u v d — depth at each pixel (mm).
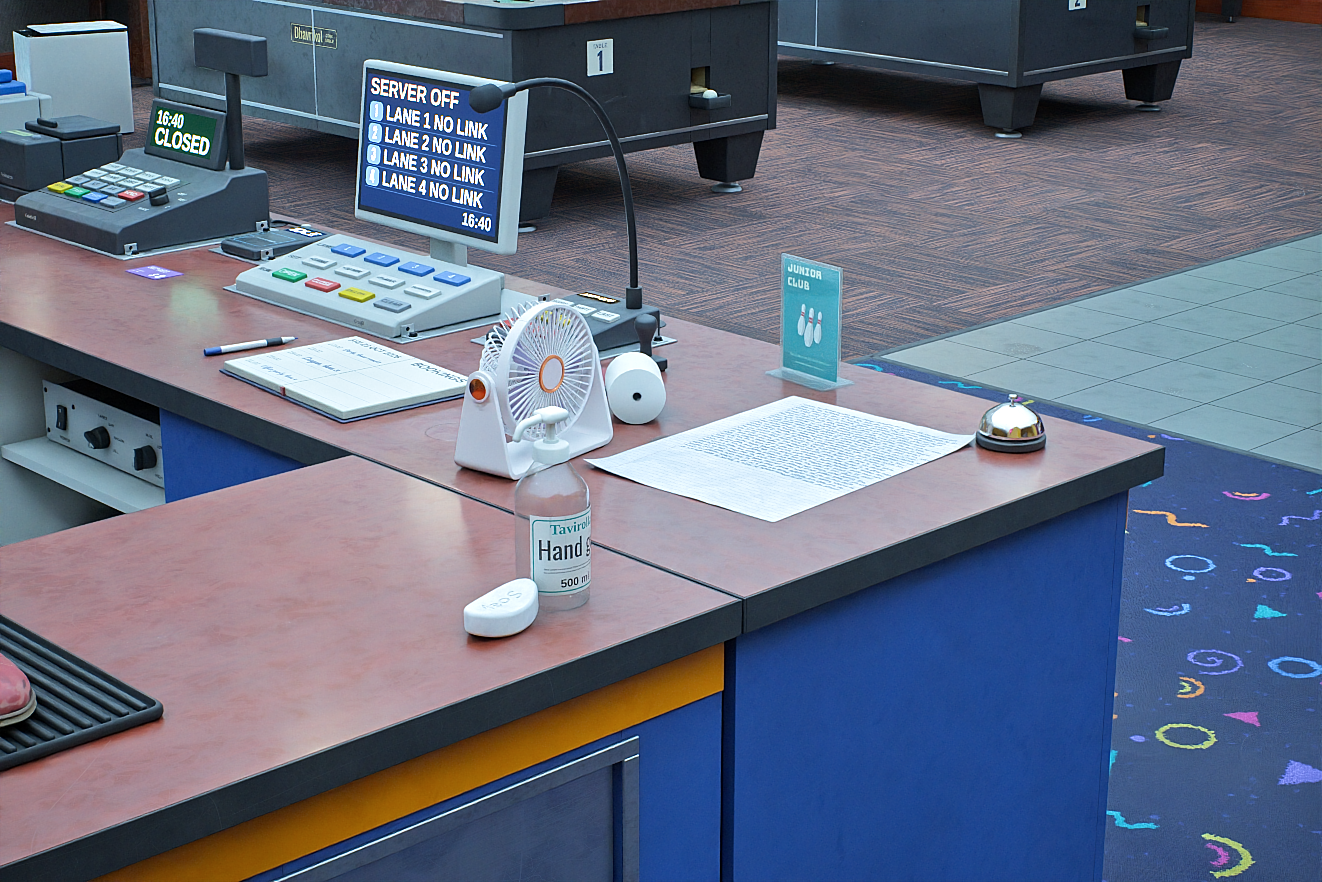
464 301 3297
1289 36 13143
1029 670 2713
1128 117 10455
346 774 1964
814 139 9898
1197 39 13015
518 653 2143
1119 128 10173
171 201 3796
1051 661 2742
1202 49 12620
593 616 2231
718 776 2357
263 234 3780
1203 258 7716
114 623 2213
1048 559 2690
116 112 9935
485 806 2125
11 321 3322
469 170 3384
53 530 3641
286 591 2294
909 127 10192
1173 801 3840
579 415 2729
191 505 2545
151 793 1862
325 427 2826
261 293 3446
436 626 2206
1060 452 2733
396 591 2295
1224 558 4954
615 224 8226
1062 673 2764
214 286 3528
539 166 7971
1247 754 4015
